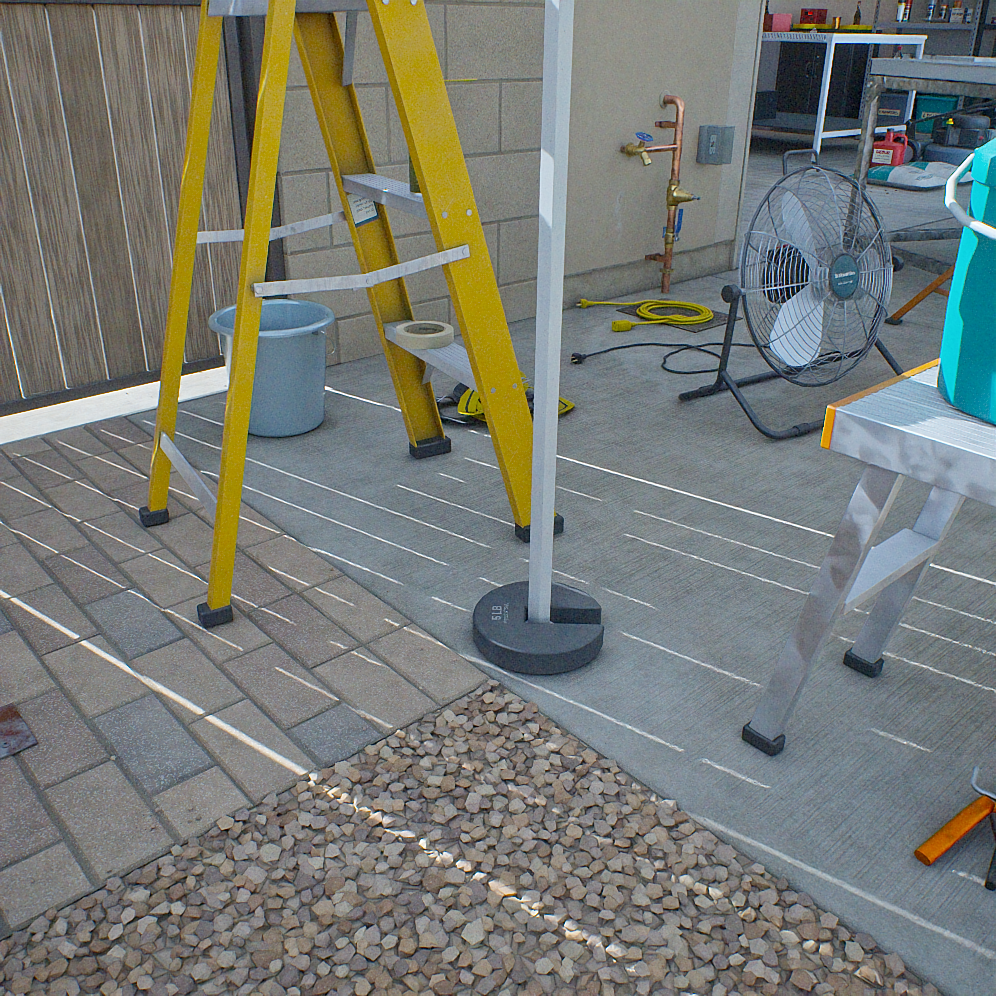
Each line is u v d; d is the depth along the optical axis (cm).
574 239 323.1
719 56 340.7
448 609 160.9
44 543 179.4
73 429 229.7
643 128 327.2
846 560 111.6
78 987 96.8
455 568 173.0
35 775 124.2
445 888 108.4
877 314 241.2
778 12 923.6
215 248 244.3
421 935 103.0
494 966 99.8
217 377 263.7
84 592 164.3
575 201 317.4
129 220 227.5
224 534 151.0
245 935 103.3
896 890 109.1
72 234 219.9
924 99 805.8
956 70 331.8
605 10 298.1
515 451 173.7
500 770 126.2
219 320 223.4
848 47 837.6
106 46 211.2
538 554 145.4
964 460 95.8
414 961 100.2
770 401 251.8
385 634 154.9
